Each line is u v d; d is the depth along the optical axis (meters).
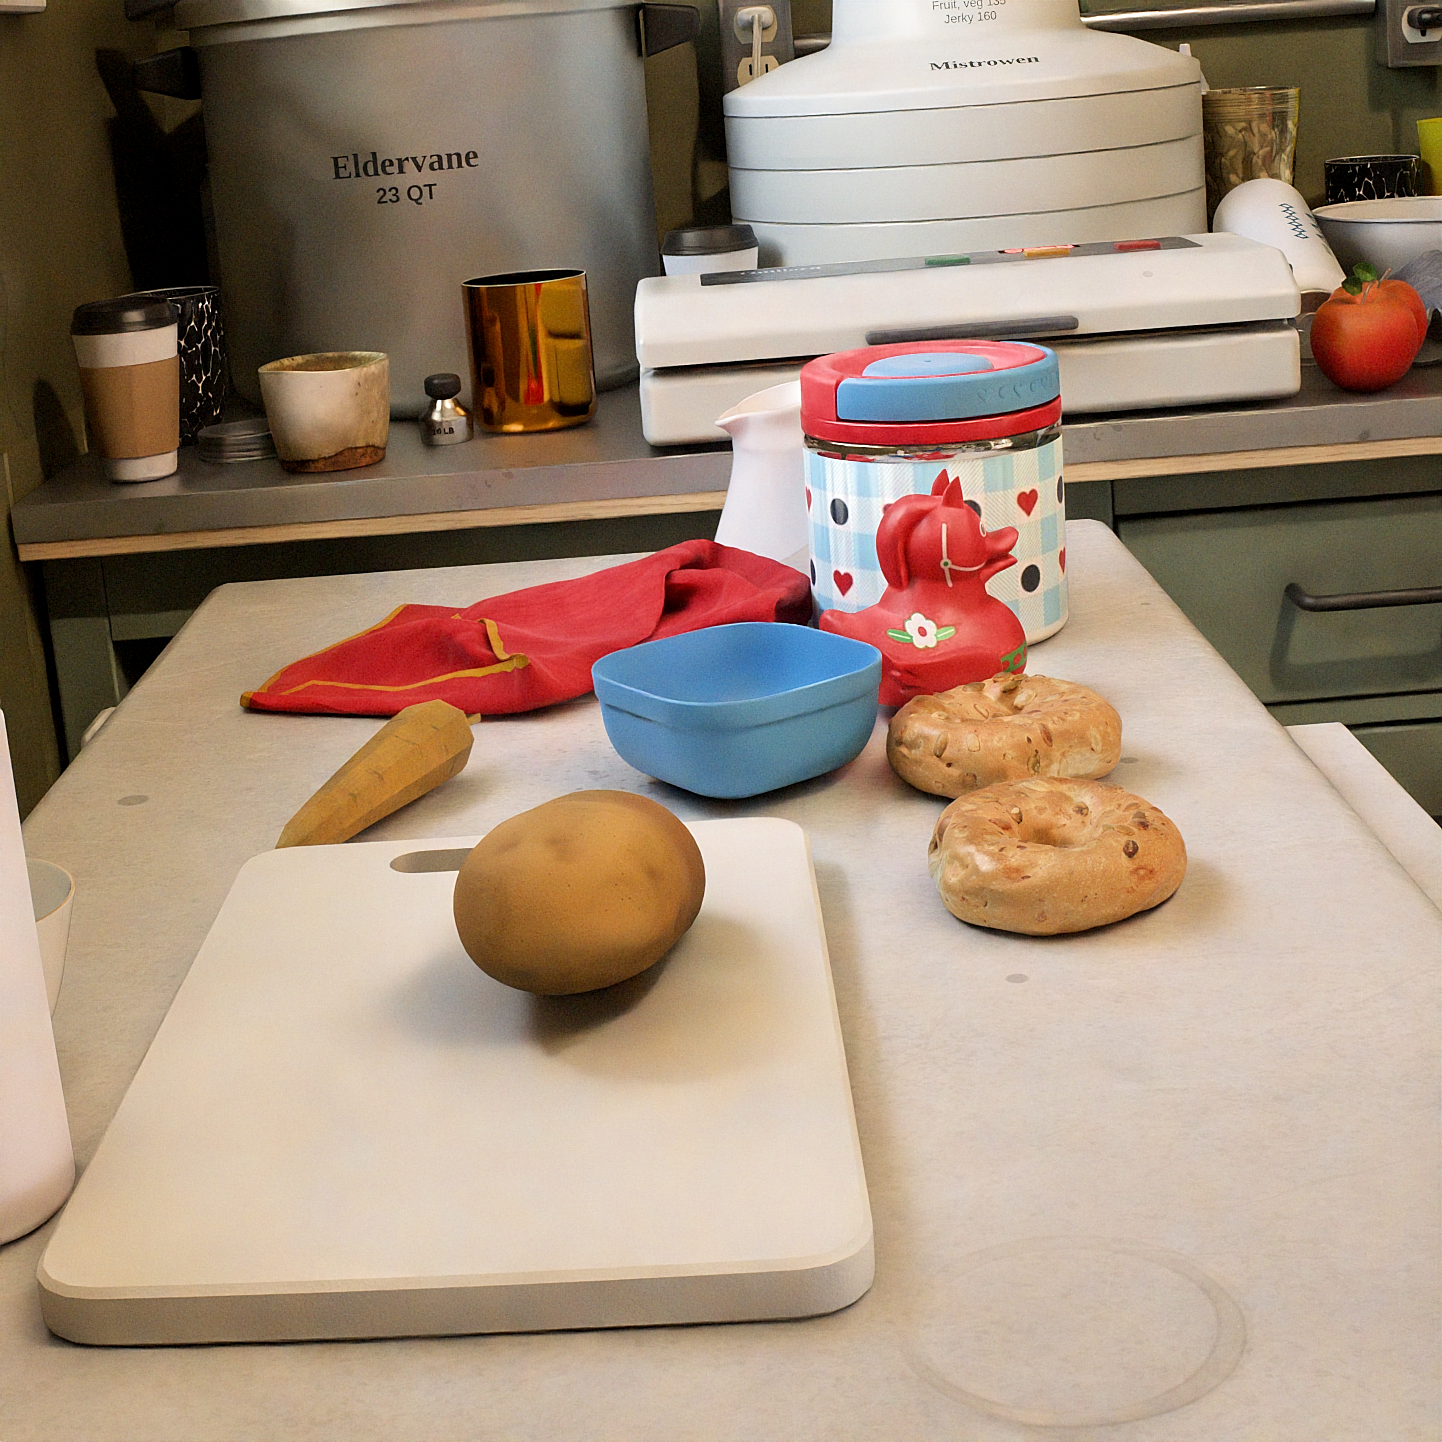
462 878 0.630
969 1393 0.470
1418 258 1.468
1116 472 1.285
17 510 1.329
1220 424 1.275
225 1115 0.599
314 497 1.316
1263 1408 0.452
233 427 1.470
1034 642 1.026
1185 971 0.668
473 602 1.207
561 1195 0.541
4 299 1.361
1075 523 1.259
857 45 1.538
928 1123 0.592
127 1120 0.600
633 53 1.555
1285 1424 0.446
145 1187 0.562
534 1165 0.557
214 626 1.206
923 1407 0.467
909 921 0.728
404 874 0.768
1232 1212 0.531
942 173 1.442
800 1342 0.496
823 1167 0.542
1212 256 1.289
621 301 1.542
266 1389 0.496
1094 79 1.435
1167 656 0.991
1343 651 1.325
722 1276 0.503
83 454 1.512
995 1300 0.505
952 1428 0.458
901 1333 0.496
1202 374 1.274
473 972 0.680
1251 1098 0.586
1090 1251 0.521
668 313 1.303
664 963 0.674
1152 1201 0.540
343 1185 0.555
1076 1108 0.591
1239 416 1.273
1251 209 1.483
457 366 1.488
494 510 1.312
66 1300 0.516
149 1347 0.517
